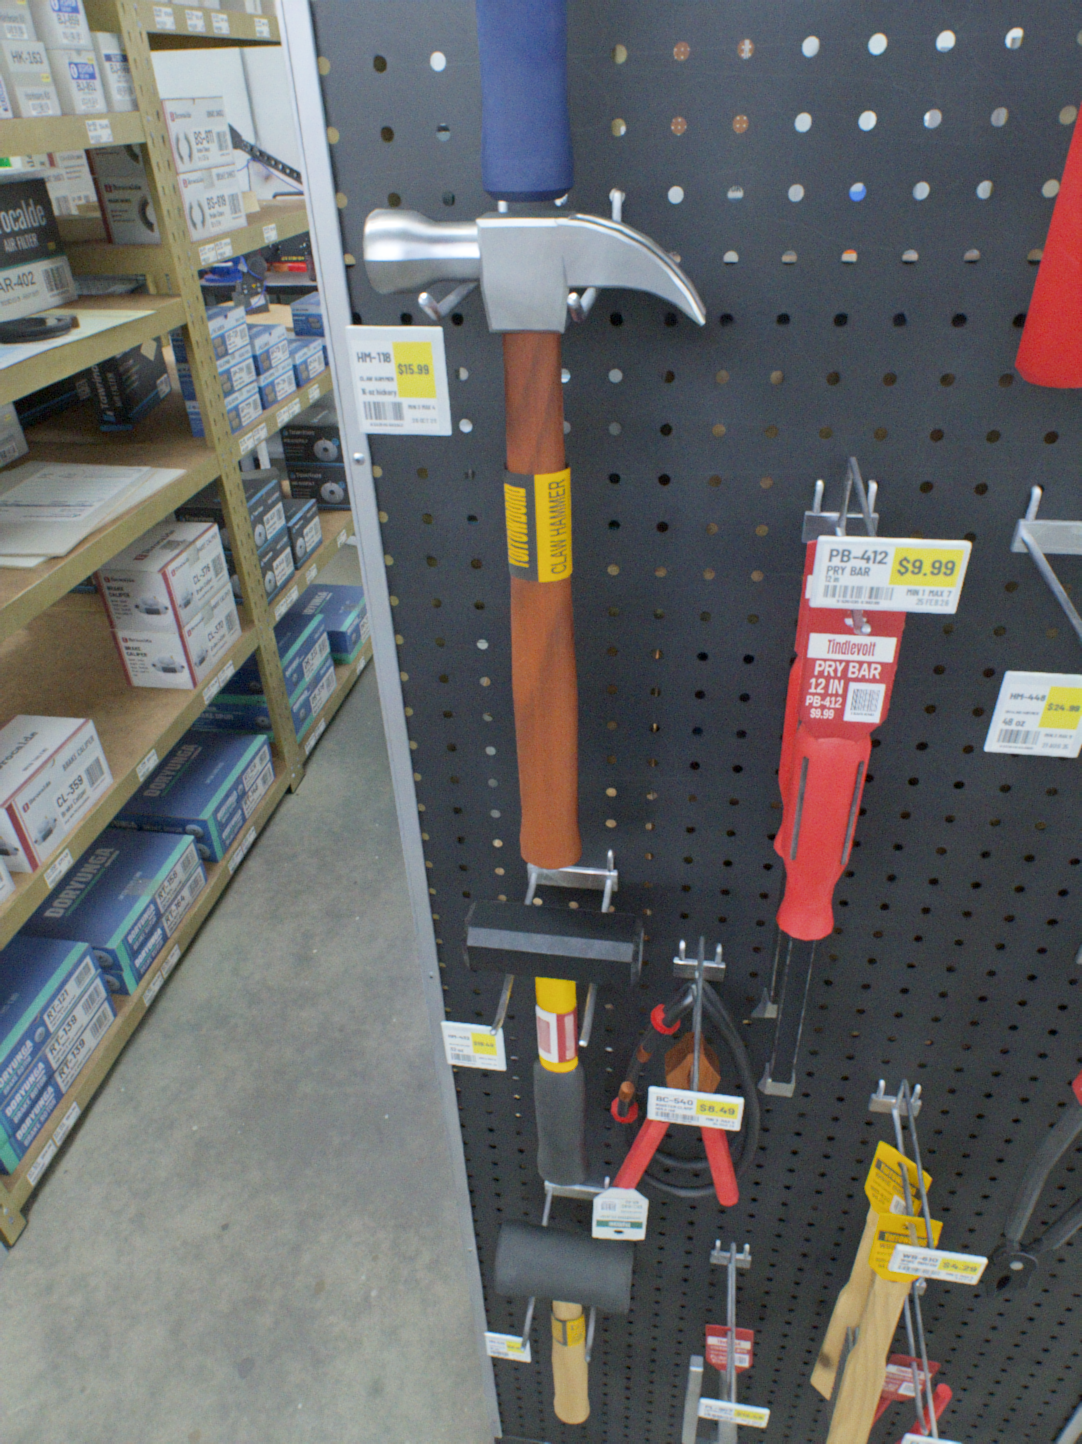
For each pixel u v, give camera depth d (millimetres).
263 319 3309
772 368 447
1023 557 477
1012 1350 890
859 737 441
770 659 532
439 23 394
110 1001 1782
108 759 1795
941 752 547
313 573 2529
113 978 1826
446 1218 1547
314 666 2617
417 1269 1482
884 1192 706
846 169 399
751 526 491
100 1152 1662
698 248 425
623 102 399
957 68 375
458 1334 1403
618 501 496
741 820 598
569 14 385
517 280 359
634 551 510
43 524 1649
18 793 1491
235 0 2010
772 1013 627
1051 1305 838
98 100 1569
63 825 1605
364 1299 1447
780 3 373
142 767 1802
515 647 460
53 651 2152
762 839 603
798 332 437
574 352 458
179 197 1793
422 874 665
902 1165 680
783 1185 805
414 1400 1334
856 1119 741
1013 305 417
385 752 2636
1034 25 364
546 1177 704
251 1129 1690
